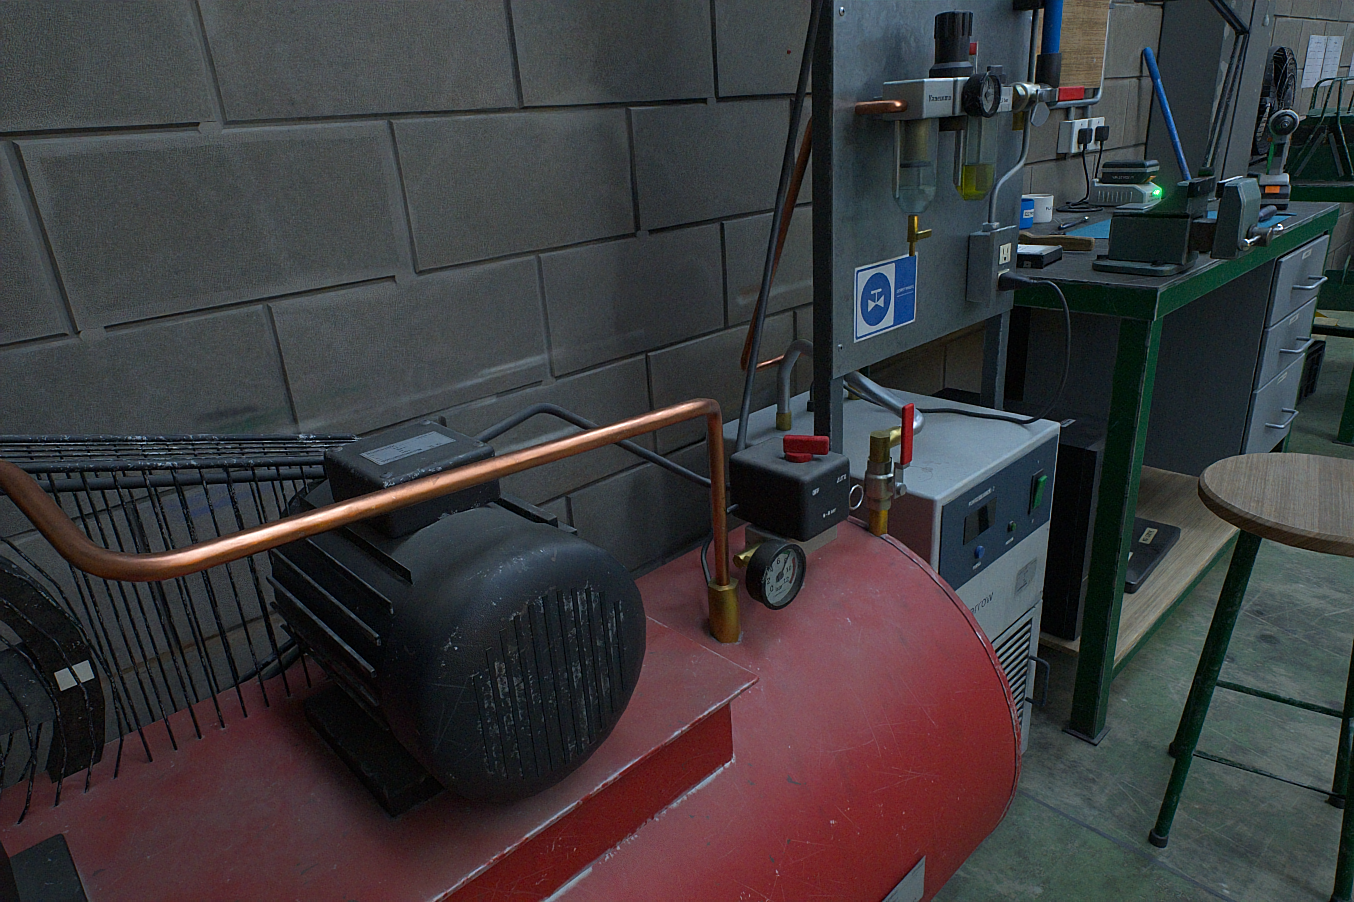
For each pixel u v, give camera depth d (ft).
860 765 2.681
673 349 5.020
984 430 4.511
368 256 3.656
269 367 3.484
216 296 3.287
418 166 3.726
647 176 4.598
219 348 3.338
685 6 4.527
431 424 2.221
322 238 3.509
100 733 2.214
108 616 3.282
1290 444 9.824
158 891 1.827
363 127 3.528
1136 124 8.871
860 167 3.549
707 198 4.940
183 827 1.995
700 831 2.328
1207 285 5.009
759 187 5.224
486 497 2.063
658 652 2.529
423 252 3.827
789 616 2.941
